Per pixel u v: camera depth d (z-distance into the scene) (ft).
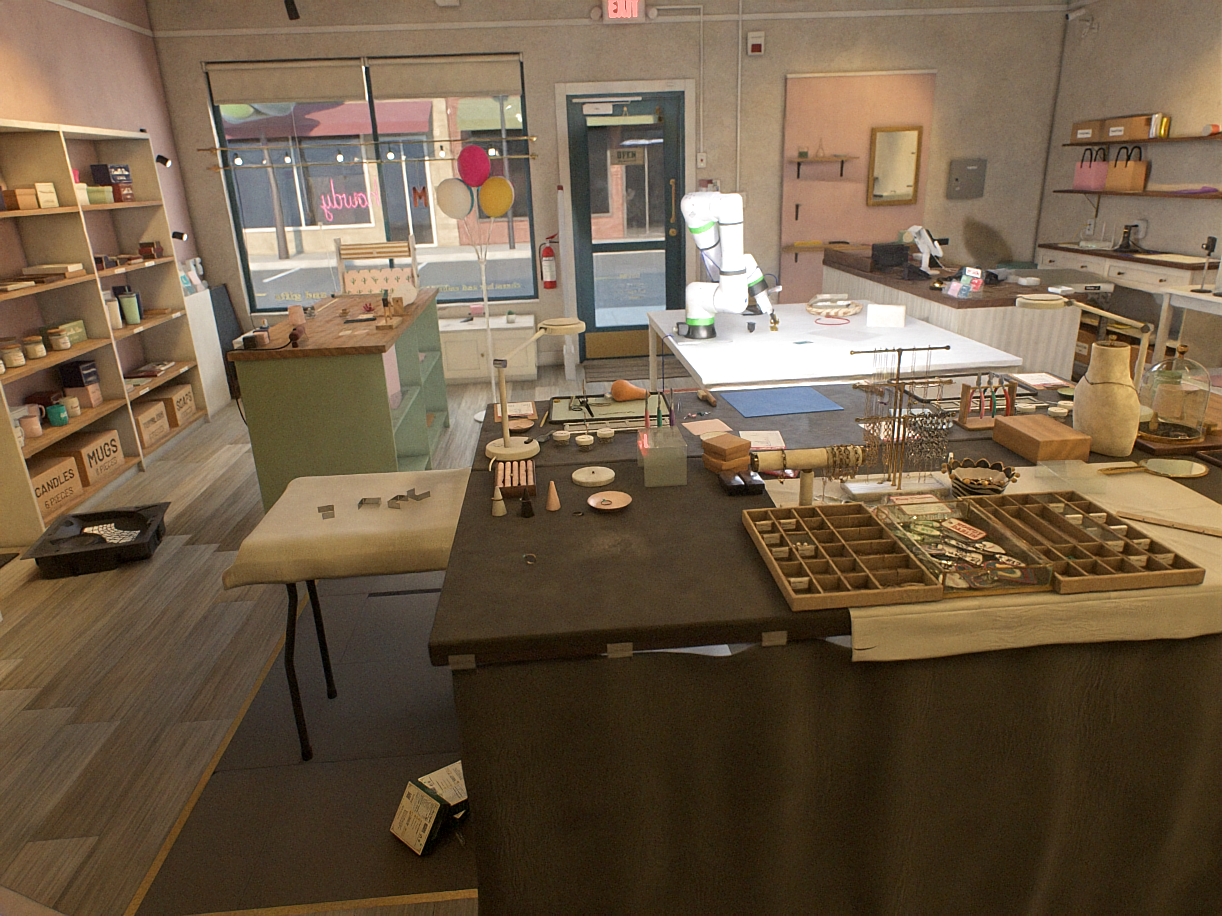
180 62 19.604
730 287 11.723
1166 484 5.607
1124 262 17.706
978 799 4.718
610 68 20.371
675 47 20.322
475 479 6.215
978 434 6.757
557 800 4.525
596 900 4.735
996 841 4.832
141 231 17.109
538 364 22.762
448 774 6.974
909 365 10.431
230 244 21.089
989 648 4.305
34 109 14.658
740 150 21.268
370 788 7.236
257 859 6.525
